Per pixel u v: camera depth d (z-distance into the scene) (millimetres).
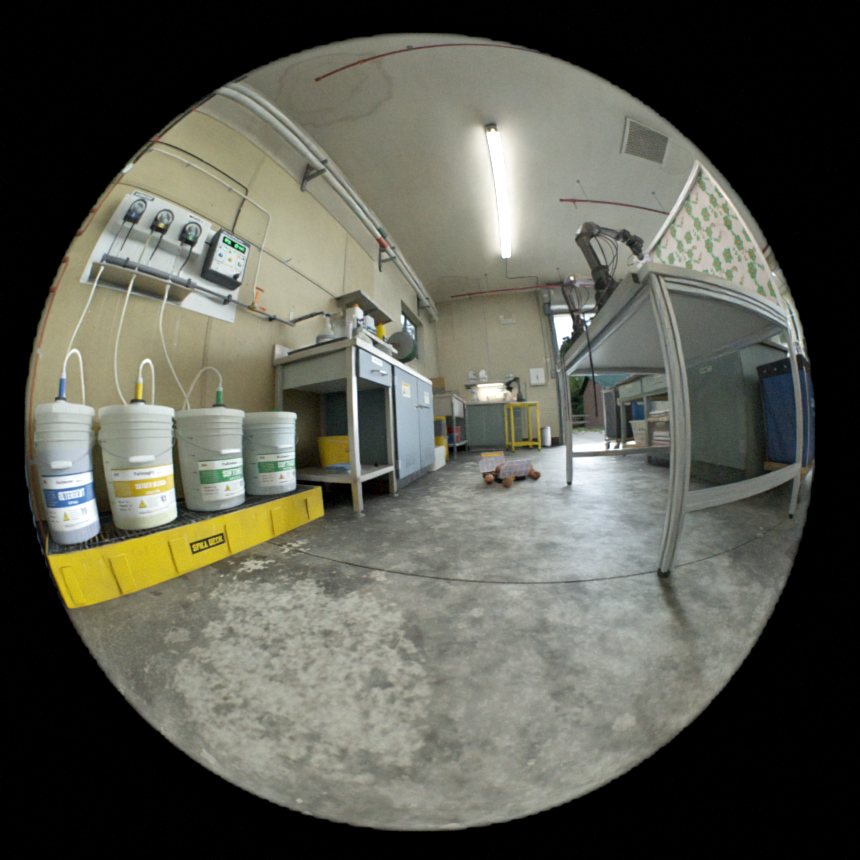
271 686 251
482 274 4294
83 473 294
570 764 87
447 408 3593
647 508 885
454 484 1898
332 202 1824
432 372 4974
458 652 369
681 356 401
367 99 969
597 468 1981
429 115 1224
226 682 223
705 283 344
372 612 502
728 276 490
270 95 576
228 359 1096
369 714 231
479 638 401
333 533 998
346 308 2172
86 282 265
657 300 418
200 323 912
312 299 1723
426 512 1263
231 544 712
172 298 732
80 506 259
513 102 934
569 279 1197
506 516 1110
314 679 290
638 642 265
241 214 983
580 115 826
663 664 183
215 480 760
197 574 541
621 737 91
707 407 989
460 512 1230
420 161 1852
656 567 468
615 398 2618
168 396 787
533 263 3797
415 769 133
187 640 280
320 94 787
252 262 1157
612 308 626
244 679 246
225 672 245
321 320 1841
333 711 229
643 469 1662
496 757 141
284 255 1395
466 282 4604
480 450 4707
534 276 4200
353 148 1582
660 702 110
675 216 695
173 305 752
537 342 4816
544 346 4753
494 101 969
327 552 817
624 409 2417
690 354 933
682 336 732
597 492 1282
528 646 355
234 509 803
